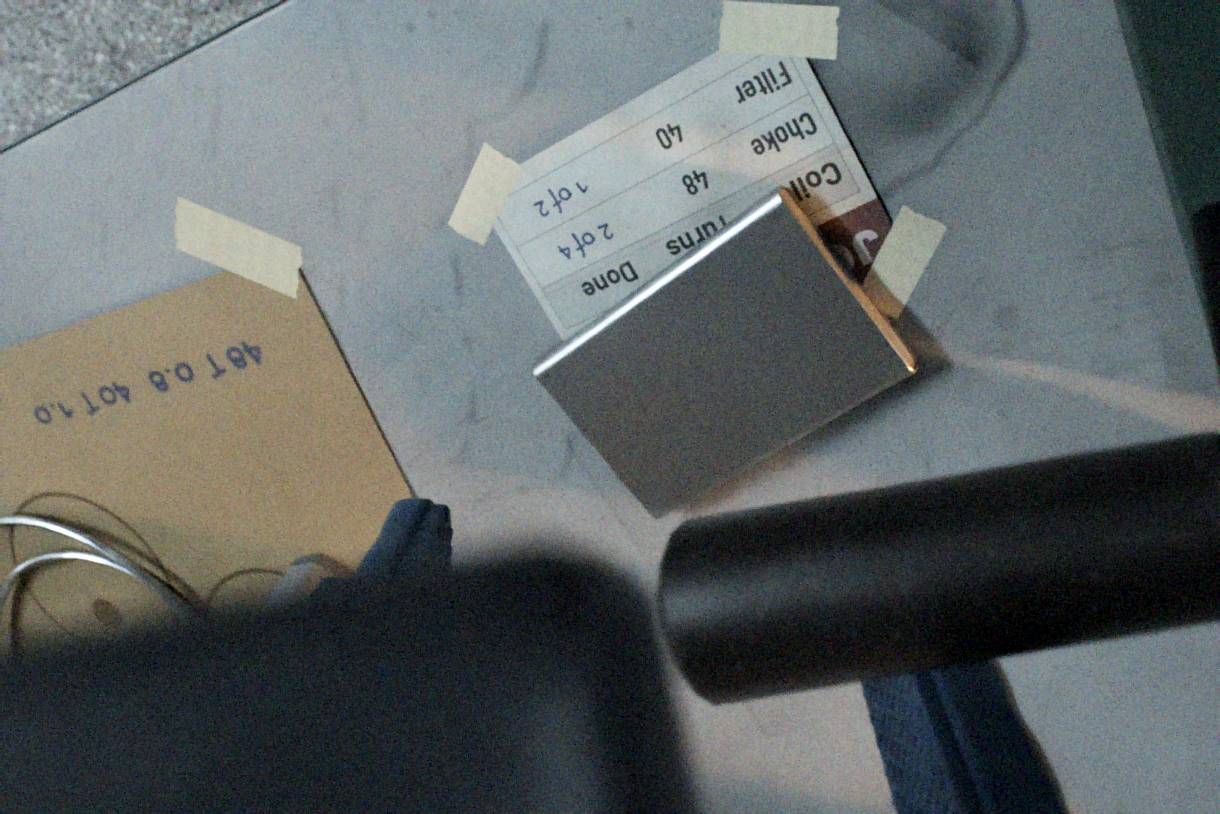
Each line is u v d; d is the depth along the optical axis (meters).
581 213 0.340
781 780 0.414
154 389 0.430
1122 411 0.314
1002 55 0.285
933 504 0.143
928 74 0.292
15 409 0.460
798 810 0.418
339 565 0.436
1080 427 0.320
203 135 0.373
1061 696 0.361
